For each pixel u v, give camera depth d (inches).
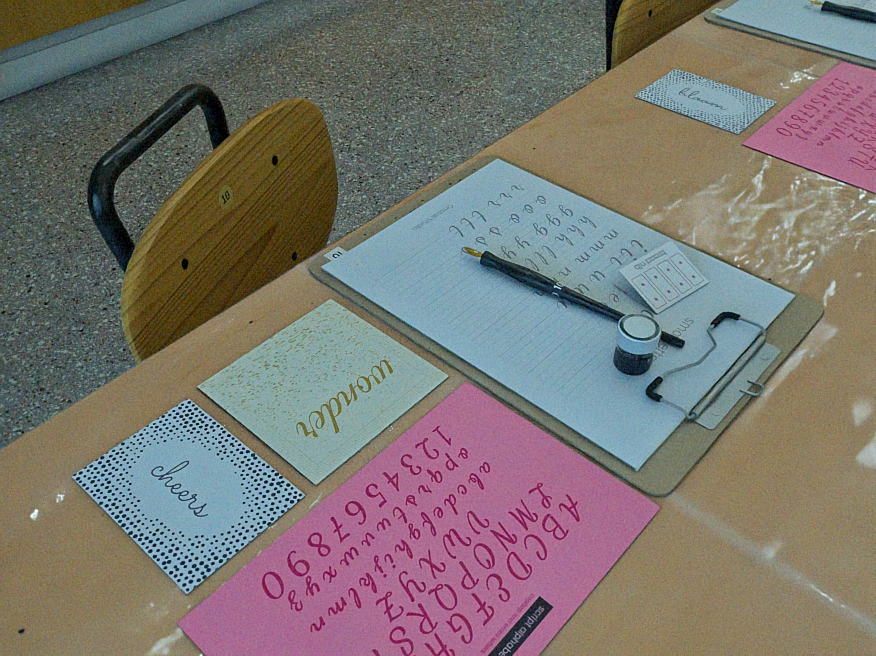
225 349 23.92
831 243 27.56
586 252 26.88
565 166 31.16
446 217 28.35
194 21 111.63
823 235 27.89
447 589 18.24
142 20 105.88
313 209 36.67
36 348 66.52
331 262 26.47
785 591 18.26
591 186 30.15
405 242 27.31
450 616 17.77
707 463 20.84
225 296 31.32
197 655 17.22
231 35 110.58
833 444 21.29
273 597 18.11
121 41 105.02
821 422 21.84
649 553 18.95
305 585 18.32
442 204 28.93
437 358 23.62
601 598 18.13
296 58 105.48
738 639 17.45
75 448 21.26
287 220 35.00
